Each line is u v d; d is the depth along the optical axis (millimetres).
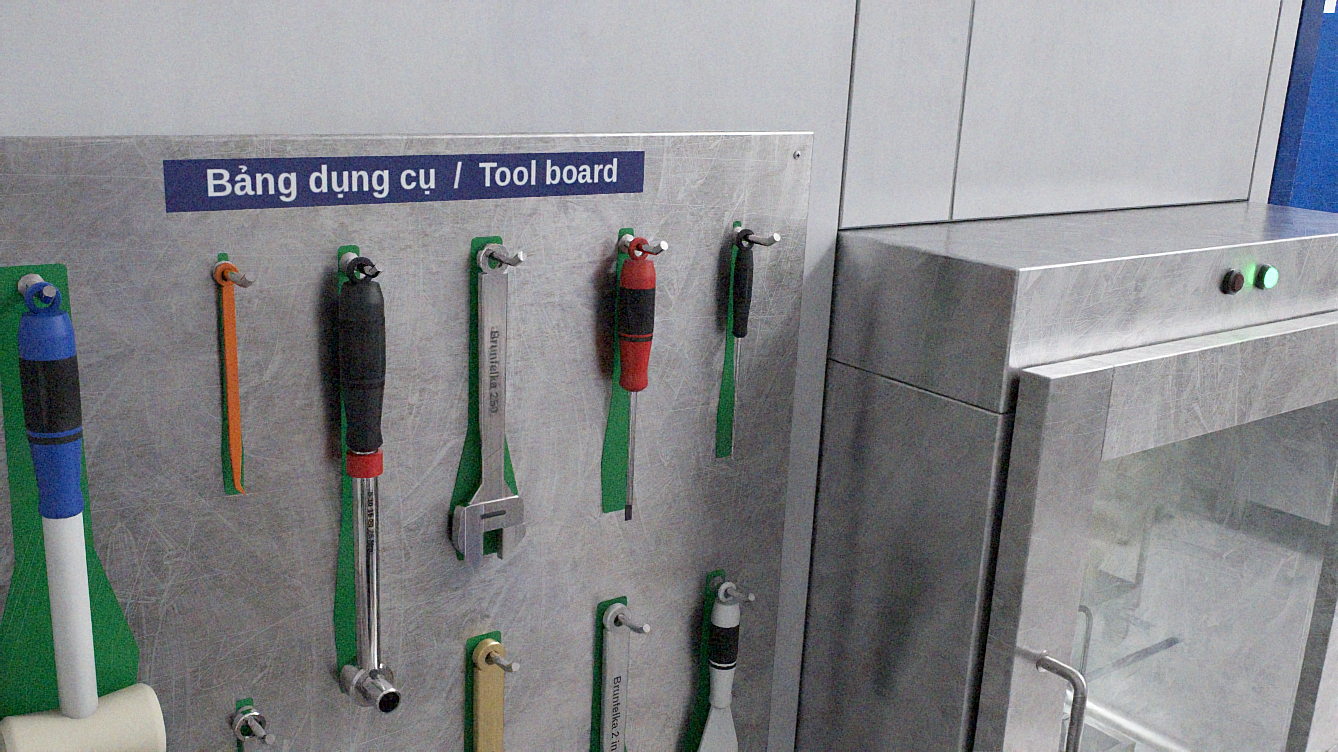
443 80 876
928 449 1090
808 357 1159
